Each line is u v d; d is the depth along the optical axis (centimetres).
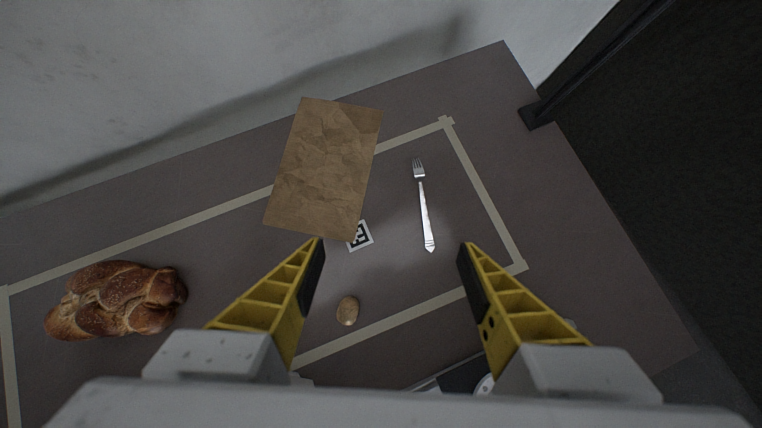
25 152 46.1
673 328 44.9
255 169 50.6
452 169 51.1
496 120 53.6
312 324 44.4
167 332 43.8
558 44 106.7
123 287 38.9
